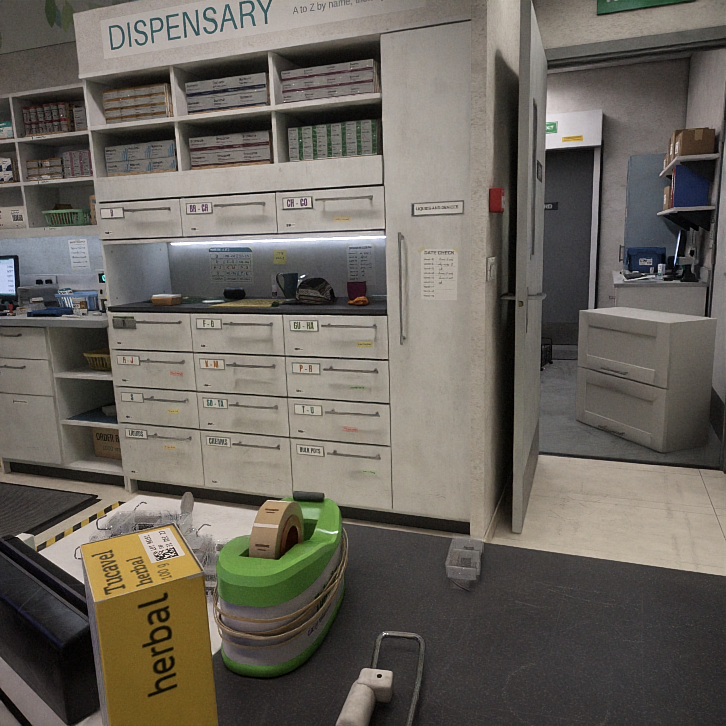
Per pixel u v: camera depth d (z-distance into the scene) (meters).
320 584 0.443
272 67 2.597
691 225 5.046
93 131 2.971
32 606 0.406
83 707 0.381
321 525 0.496
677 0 2.992
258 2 2.552
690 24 3.002
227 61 2.712
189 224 2.855
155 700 0.211
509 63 2.689
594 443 3.879
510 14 2.660
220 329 2.909
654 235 5.895
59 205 3.699
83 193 3.829
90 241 3.879
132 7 2.756
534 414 3.230
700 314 4.436
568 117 6.375
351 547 0.585
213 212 2.800
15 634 0.412
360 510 2.917
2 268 3.898
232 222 2.776
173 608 0.209
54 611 0.397
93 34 2.852
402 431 2.687
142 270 3.338
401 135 2.445
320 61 2.757
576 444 3.871
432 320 2.546
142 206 2.925
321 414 2.806
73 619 0.387
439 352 2.562
